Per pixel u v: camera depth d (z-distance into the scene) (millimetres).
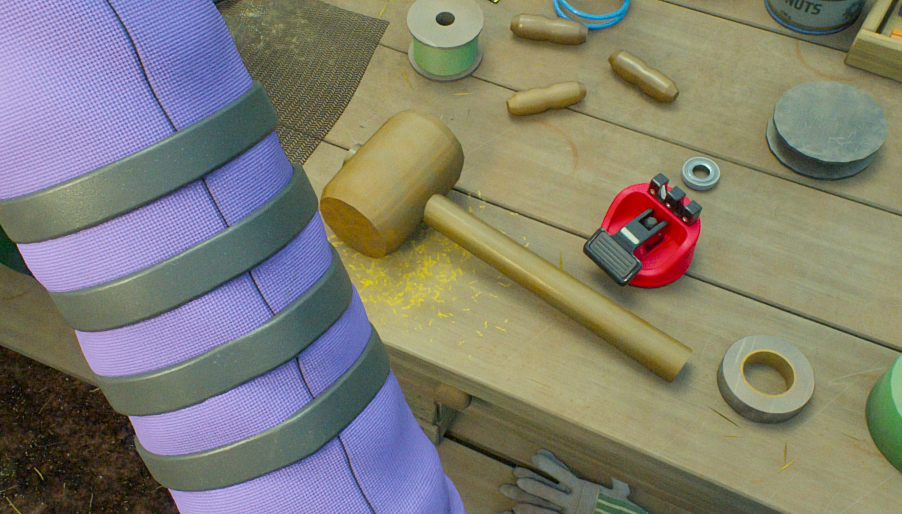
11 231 320
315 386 336
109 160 296
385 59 949
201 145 304
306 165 882
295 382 332
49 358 1435
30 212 305
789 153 874
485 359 778
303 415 330
